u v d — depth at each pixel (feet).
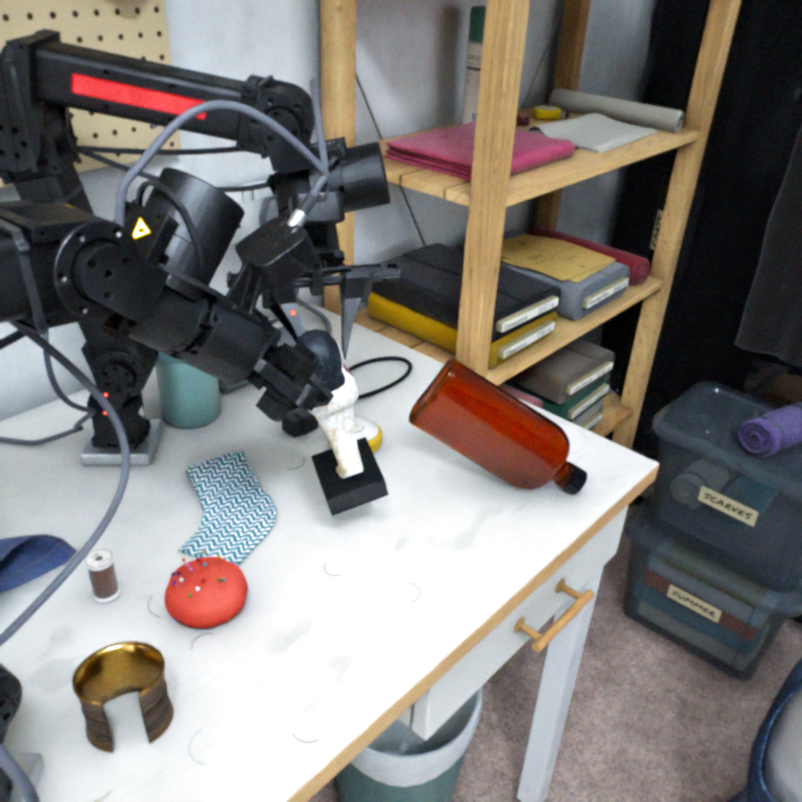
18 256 1.382
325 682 2.228
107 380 2.843
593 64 5.711
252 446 3.192
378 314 4.540
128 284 1.553
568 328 4.610
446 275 4.389
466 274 3.651
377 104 4.260
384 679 2.245
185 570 2.412
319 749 2.049
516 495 2.988
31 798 1.281
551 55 5.280
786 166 5.684
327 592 2.523
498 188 3.389
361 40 4.001
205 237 1.707
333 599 2.498
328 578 2.576
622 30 5.825
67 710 2.118
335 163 2.523
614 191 6.746
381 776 3.750
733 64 5.665
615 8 5.638
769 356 5.841
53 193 2.514
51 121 2.465
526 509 2.919
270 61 3.644
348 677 2.246
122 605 2.442
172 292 1.706
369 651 2.328
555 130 4.487
